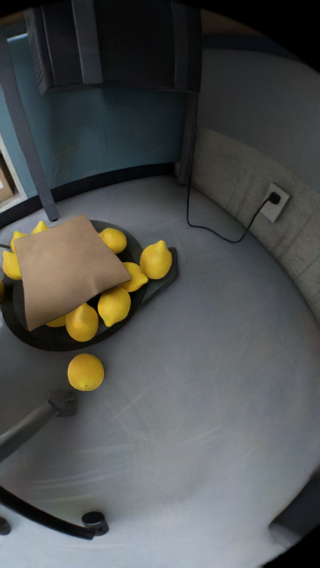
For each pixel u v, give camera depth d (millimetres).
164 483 198
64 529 95
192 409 272
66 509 166
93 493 194
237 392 272
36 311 297
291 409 216
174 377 306
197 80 111
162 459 228
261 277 396
